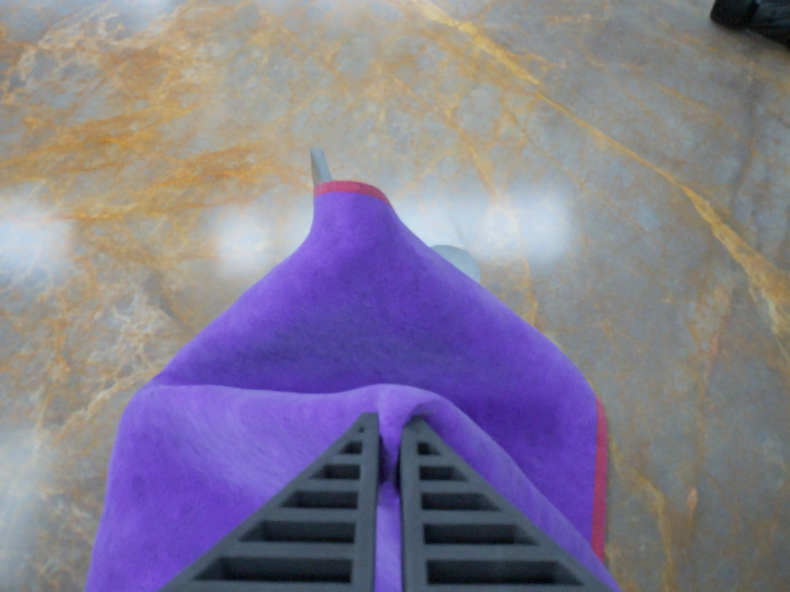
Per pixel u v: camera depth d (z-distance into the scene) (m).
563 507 0.239
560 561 0.107
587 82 0.377
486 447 0.167
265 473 0.207
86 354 0.268
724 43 0.404
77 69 0.366
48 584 0.220
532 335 0.249
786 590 0.228
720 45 0.403
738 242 0.315
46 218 0.307
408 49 0.387
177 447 0.229
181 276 0.291
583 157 0.342
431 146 0.342
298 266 0.214
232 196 0.318
